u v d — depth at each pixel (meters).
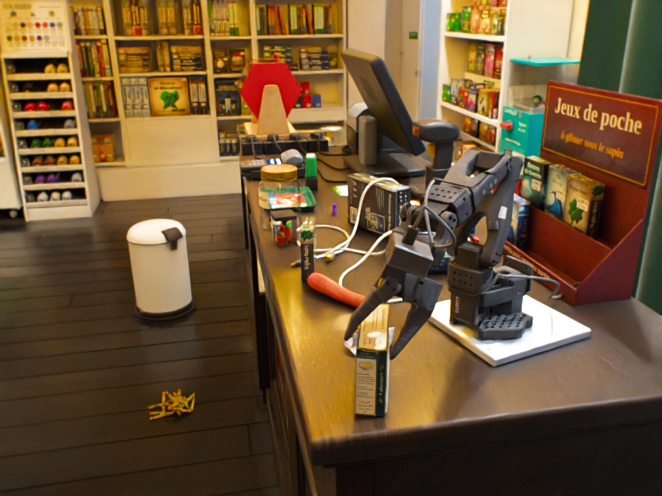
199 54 4.894
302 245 1.025
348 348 0.845
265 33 4.930
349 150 2.023
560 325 0.873
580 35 2.616
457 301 0.827
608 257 0.940
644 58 2.125
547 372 0.785
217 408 2.414
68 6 4.510
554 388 0.752
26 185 4.542
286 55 5.033
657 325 0.896
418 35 5.206
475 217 0.812
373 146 1.719
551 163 1.118
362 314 0.701
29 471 2.105
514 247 1.120
